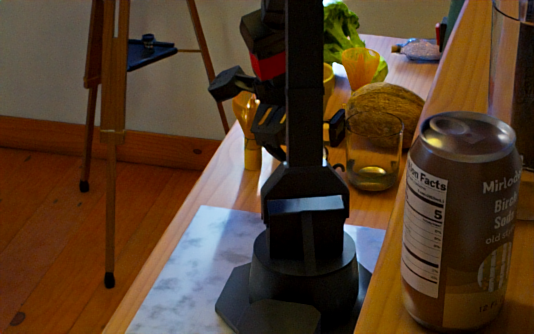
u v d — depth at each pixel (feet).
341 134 6.129
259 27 4.988
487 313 2.335
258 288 4.678
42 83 11.765
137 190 11.569
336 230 4.637
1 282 10.143
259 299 4.700
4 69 11.753
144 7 11.126
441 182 2.165
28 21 11.413
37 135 12.048
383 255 2.595
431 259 2.258
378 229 5.360
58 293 10.056
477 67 3.451
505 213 2.223
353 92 6.252
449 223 2.202
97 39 10.333
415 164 2.204
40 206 11.237
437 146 2.186
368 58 6.534
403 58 7.047
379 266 2.559
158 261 5.123
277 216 4.546
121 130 9.687
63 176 11.738
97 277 10.290
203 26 11.130
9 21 11.448
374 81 6.540
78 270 10.364
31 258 10.482
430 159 2.176
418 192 2.213
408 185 2.246
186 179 11.790
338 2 6.522
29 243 10.685
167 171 11.908
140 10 11.150
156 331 4.646
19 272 10.287
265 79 5.398
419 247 2.265
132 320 4.701
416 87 6.714
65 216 11.106
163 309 4.771
